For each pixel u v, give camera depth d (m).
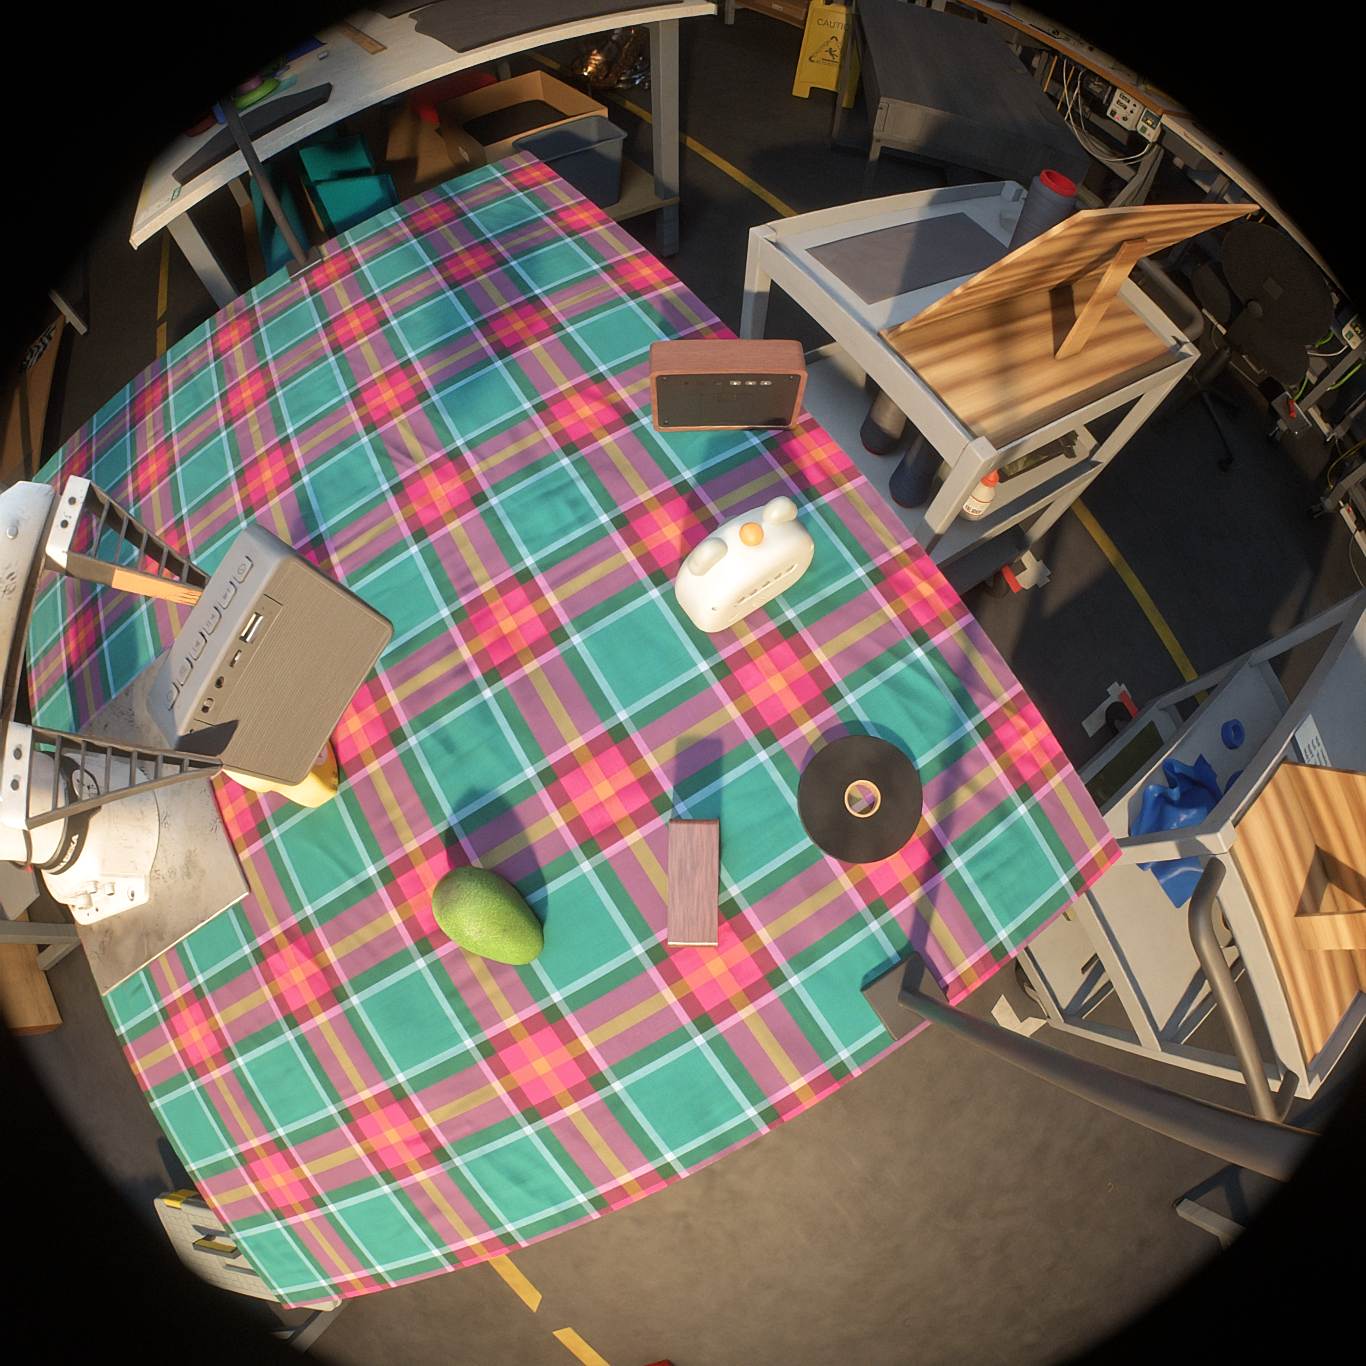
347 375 0.710
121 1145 1.012
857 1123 1.150
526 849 0.570
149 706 0.235
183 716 0.230
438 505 0.657
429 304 0.741
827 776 0.579
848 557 0.646
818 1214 1.091
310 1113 0.493
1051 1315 0.965
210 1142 0.469
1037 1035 1.192
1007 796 0.587
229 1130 0.477
